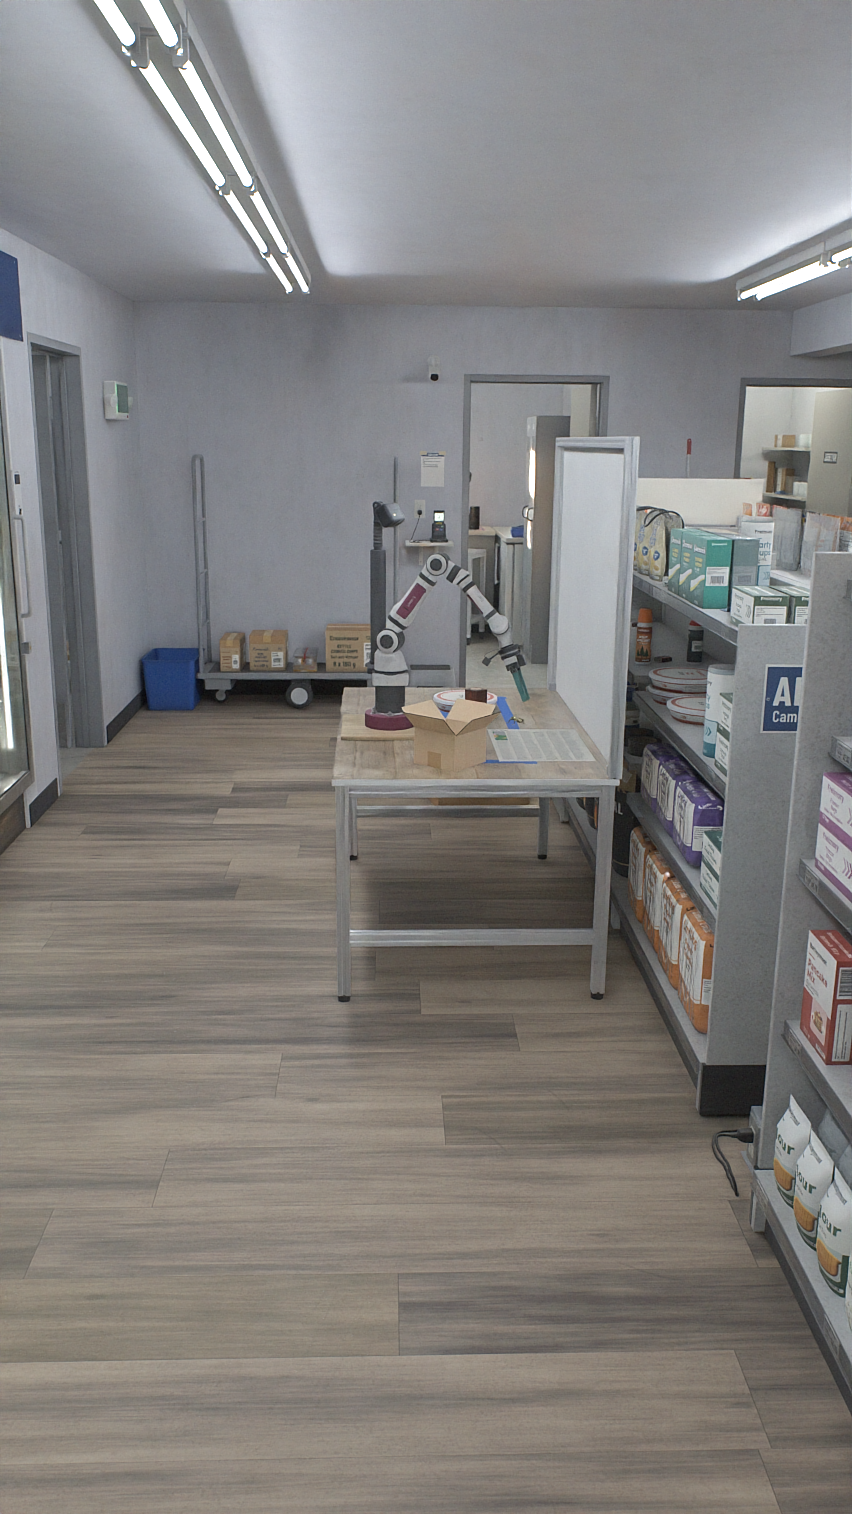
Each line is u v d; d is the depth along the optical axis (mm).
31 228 4848
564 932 3623
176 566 7782
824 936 2355
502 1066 3280
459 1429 2074
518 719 4151
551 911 4367
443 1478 1976
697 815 3302
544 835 4888
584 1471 1992
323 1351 2248
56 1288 2406
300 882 4625
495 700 4336
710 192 4011
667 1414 2111
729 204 4208
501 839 5151
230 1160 2839
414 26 2435
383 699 3992
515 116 3100
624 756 4146
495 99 2948
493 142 3372
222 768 6212
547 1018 3556
